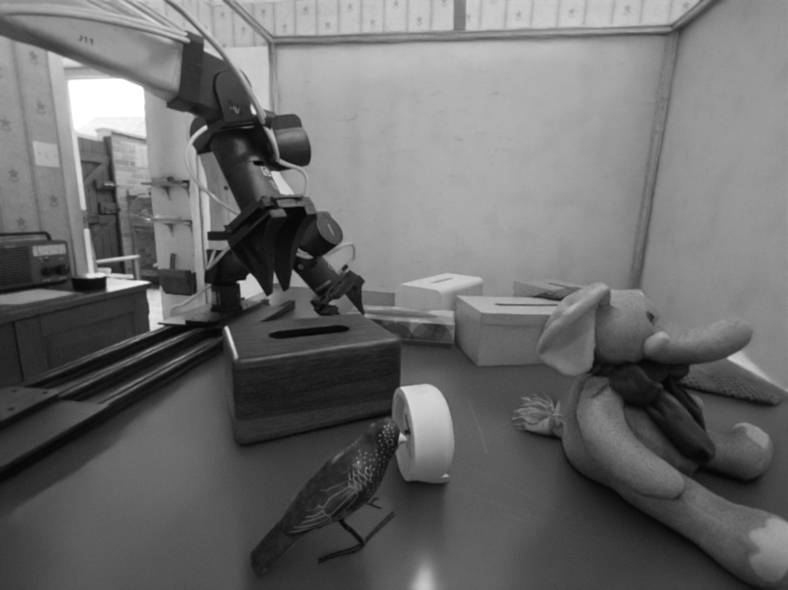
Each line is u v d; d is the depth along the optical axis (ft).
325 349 1.559
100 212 15.757
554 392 2.037
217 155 1.674
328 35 3.877
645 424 1.269
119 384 1.971
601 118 3.739
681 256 3.209
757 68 2.533
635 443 1.160
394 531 1.123
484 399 1.936
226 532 1.101
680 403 1.318
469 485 1.322
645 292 3.808
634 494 1.190
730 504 1.078
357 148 4.127
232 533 1.098
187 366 2.146
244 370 1.422
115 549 1.036
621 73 3.645
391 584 0.964
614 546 1.096
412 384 2.078
